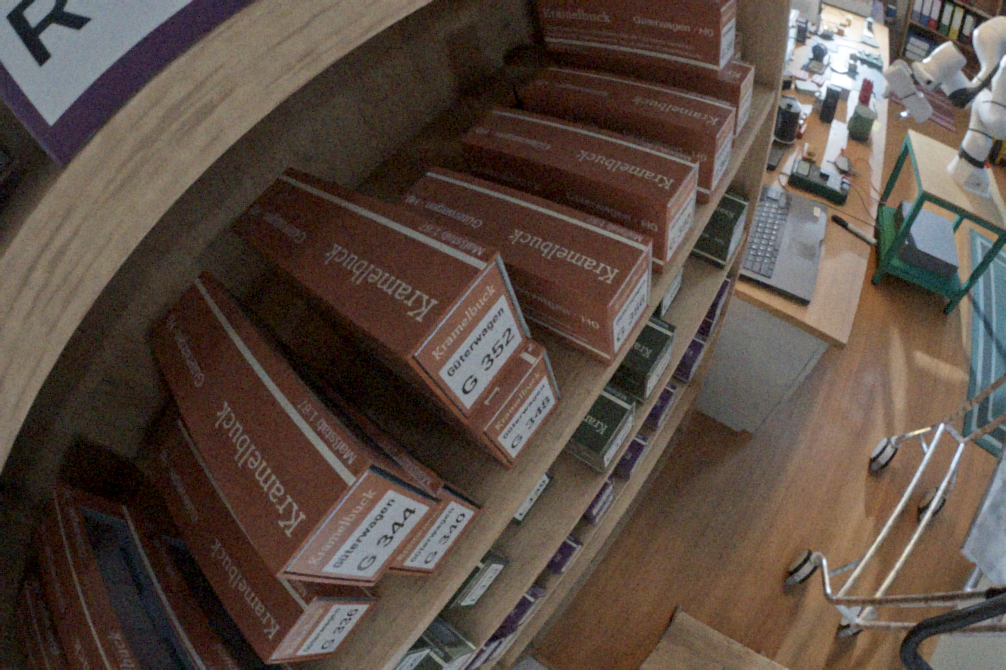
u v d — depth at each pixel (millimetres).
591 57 381
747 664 896
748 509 1325
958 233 1573
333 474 139
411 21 399
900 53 2321
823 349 866
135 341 319
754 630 1119
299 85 62
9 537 186
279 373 167
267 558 128
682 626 1001
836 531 1194
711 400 1416
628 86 333
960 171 1035
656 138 319
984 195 1004
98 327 281
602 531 989
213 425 162
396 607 240
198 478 235
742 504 1339
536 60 527
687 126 291
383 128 450
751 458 1407
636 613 1250
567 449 501
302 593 187
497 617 440
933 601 475
